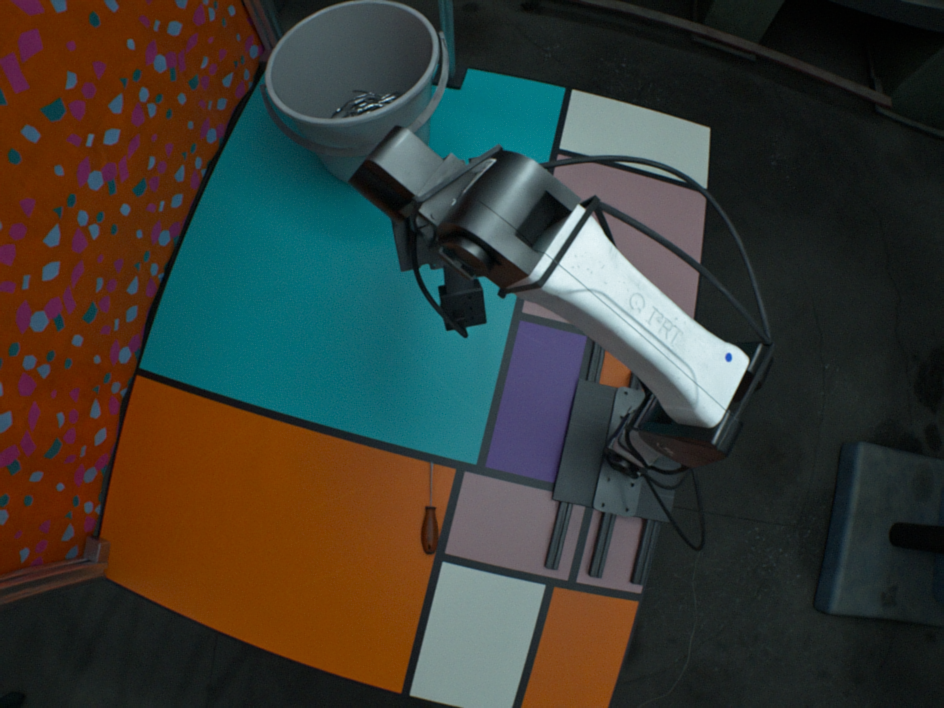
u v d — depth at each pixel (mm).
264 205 938
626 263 352
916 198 1916
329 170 924
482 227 322
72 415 711
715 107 1966
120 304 800
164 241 881
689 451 416
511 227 326
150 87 701
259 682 1478
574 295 341
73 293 671
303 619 784
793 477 1650
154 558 795
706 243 1827
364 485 835
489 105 990
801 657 1508
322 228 928
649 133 983
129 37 613
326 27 787
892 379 1730
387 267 913
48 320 621
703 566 1587
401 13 767
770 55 1862
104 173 667
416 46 819
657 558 1594
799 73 2041
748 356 382
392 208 386
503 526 825
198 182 941
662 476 818
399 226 513
